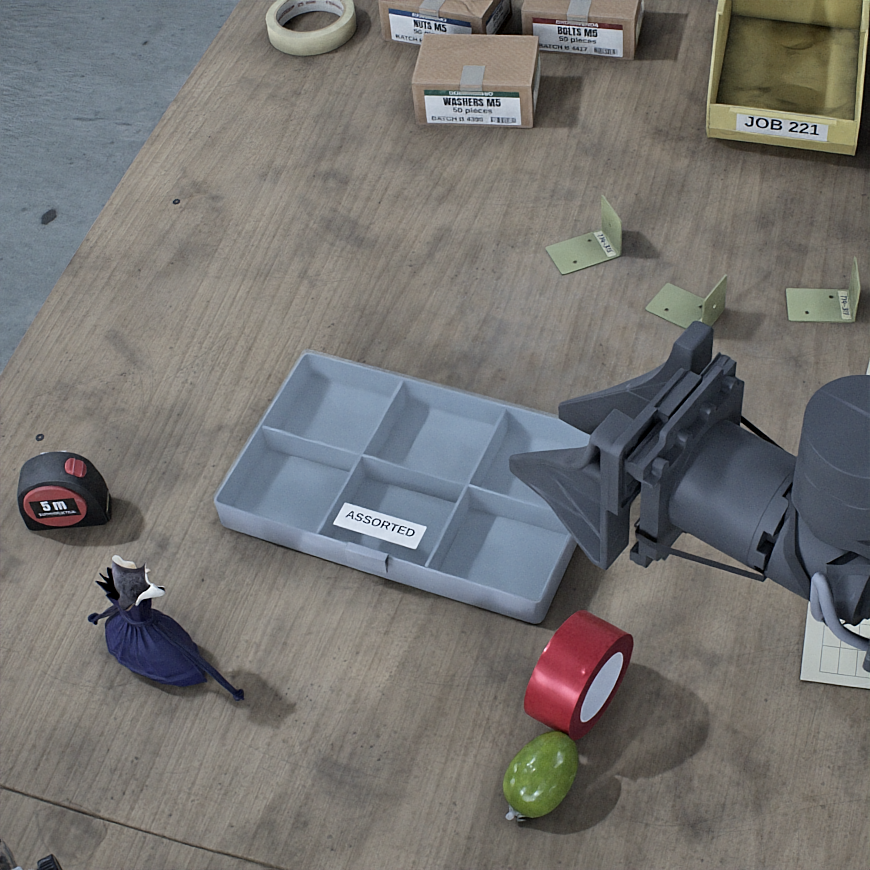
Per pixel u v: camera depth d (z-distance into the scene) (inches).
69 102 119.20
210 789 42.81
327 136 60.75
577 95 61.25
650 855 40.53
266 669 45.26
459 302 54.26
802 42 62.44
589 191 57.48
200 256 56.85
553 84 61.82
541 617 45.29
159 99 118.25
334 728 43.83
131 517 49.27
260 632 46.11
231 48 65.25
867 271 53.82
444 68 59.53
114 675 45.47
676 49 62.84
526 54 59.75
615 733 43.03
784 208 56.18
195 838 41.83
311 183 58.98
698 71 61.78
